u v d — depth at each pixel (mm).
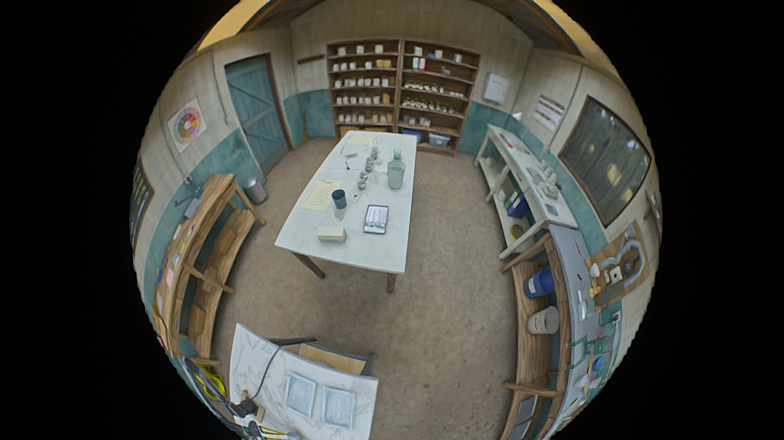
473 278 1529
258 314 1097
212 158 1052
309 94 2321
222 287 980
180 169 602
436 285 1481
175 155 476
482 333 1183
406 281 1494
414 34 1416
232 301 1085
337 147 1455
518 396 575
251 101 1421
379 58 1802
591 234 764
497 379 864
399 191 1125
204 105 628
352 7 988
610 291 392
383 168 1272
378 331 1200
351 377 400
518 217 1771
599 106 423
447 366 1012
